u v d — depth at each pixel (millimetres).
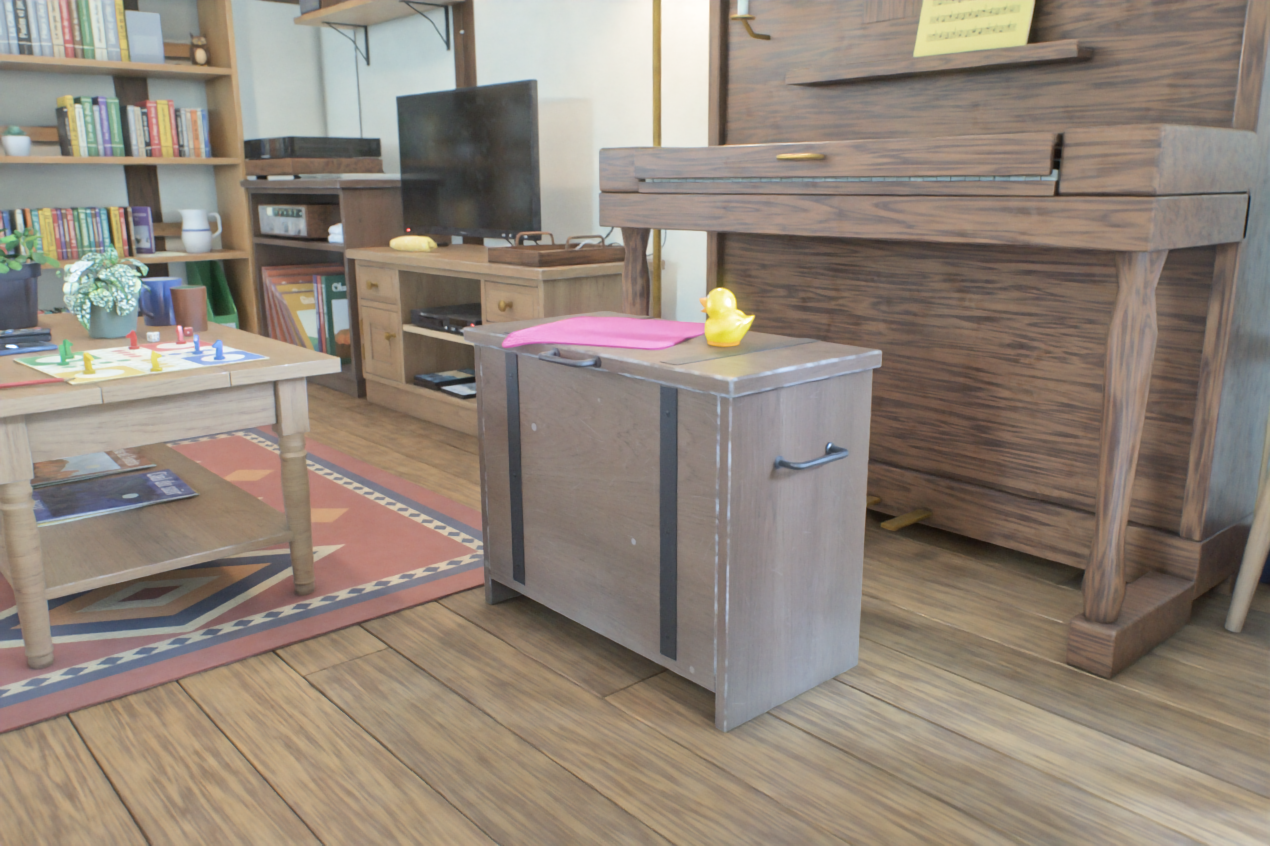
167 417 1571
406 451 2732
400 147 3276
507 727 1352
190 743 1316
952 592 1779
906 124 1915
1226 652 1548
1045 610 1702
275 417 1685
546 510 1563
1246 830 1127
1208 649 1558
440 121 3079
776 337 1508
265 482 2439
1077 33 1651
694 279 2785
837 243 2079
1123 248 1321
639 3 2775
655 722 1359
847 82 1999
